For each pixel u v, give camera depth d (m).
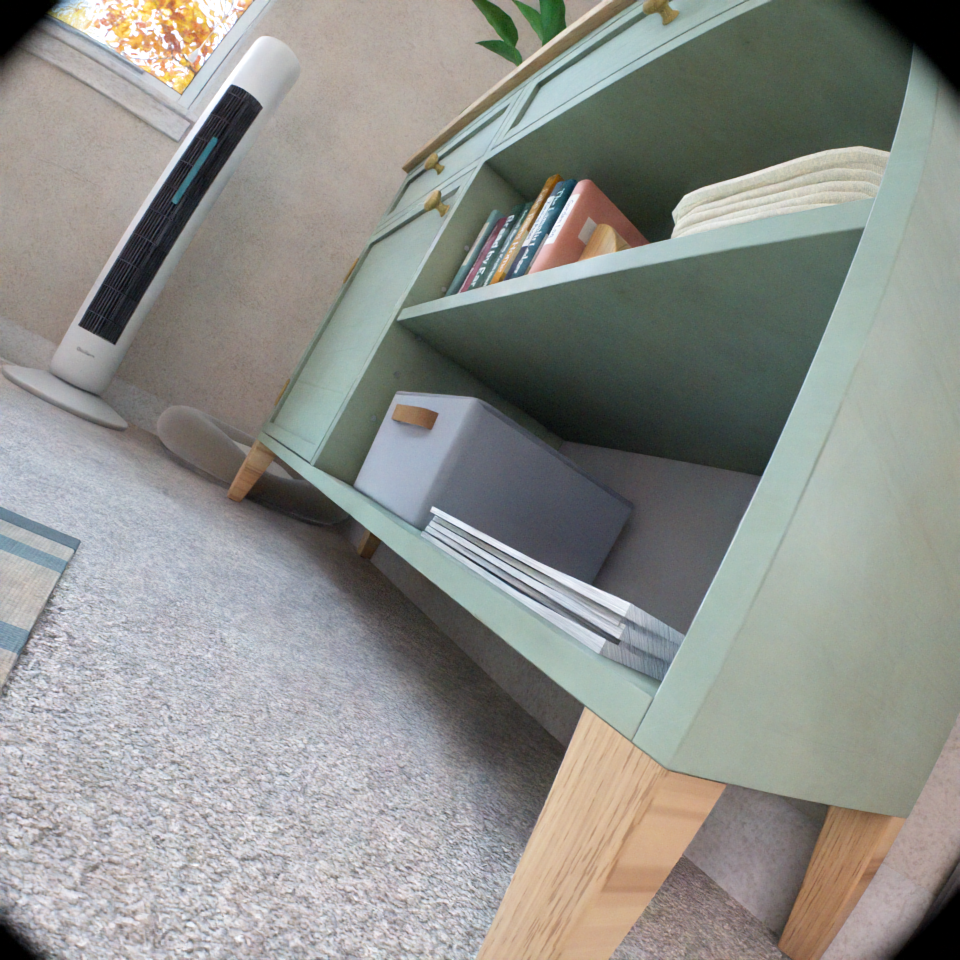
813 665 0.210
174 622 0.411
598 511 0.583
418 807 0.335
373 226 1.570
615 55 0.532
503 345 0.577
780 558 0.183
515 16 1.630
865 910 0.334
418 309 0.633
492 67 1.632
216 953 0.166
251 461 1.055
